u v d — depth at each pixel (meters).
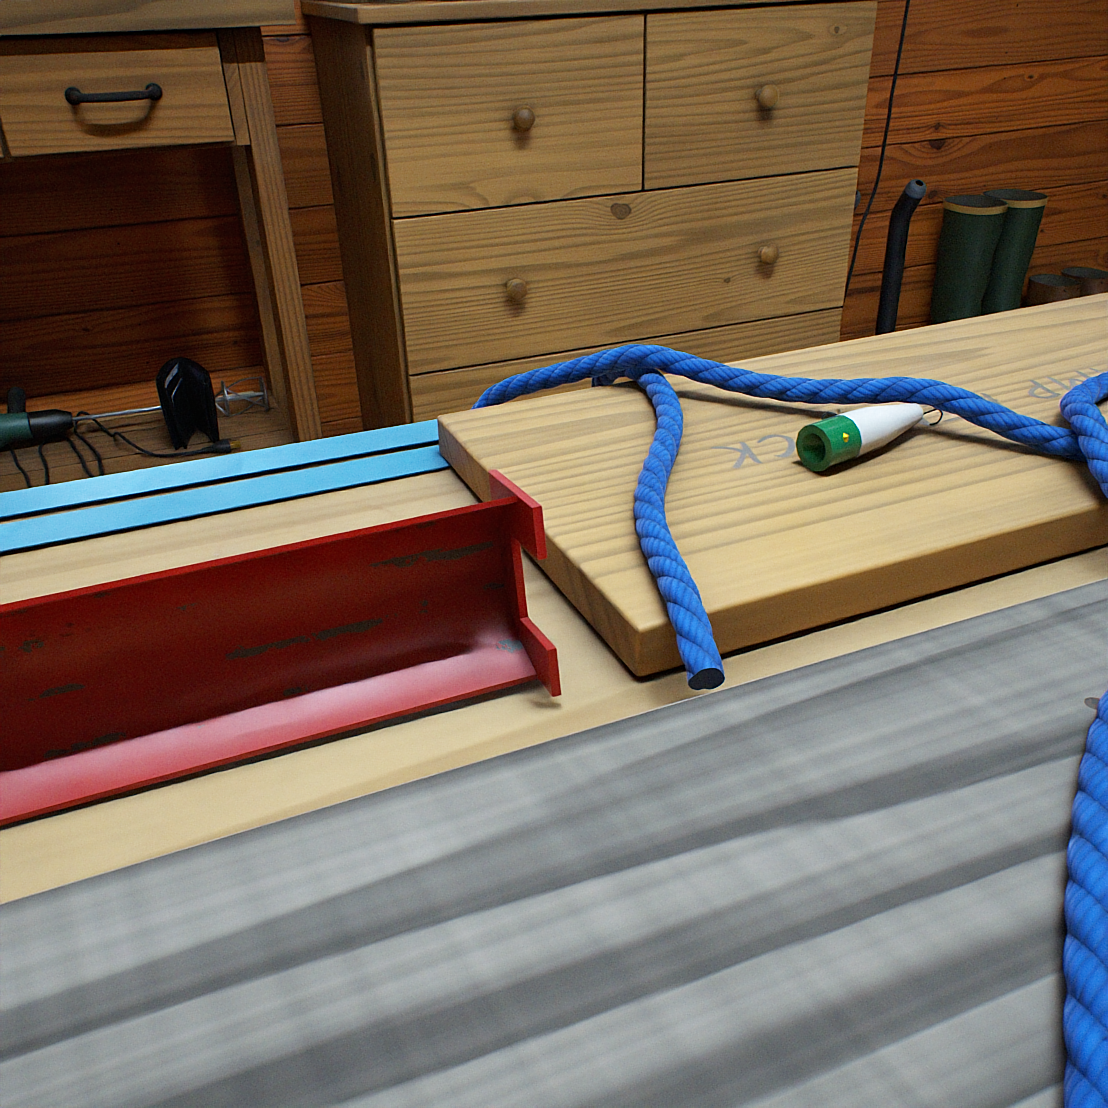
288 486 0.445
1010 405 0.452
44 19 1.282
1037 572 0.370
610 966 0.189
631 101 1.612
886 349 0.521
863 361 0.506
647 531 0.341
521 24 1.504
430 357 1.675
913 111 2.293
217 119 1.417
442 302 1.642
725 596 0.323
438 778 0.233
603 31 1.551
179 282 1.892
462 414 0.460
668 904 0.200
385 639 0.317
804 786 0.228
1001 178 2.458
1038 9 2.296
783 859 0.209
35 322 1.835
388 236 1.587
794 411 0.453
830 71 1.713
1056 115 2.437
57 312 1.841
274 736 0.295
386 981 0.187
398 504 0.432
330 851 0.215
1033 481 0.387
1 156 1.347
